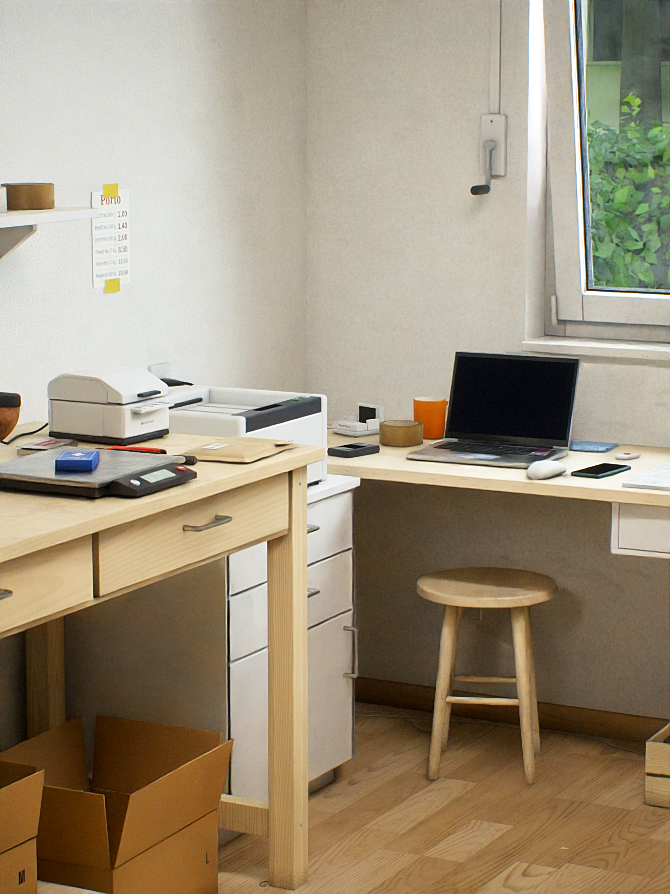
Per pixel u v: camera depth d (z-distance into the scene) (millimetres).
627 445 5535
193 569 4777
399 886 4669
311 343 5942
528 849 4888
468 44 5616
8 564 3685
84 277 5023
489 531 5780
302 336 5921
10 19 4714
